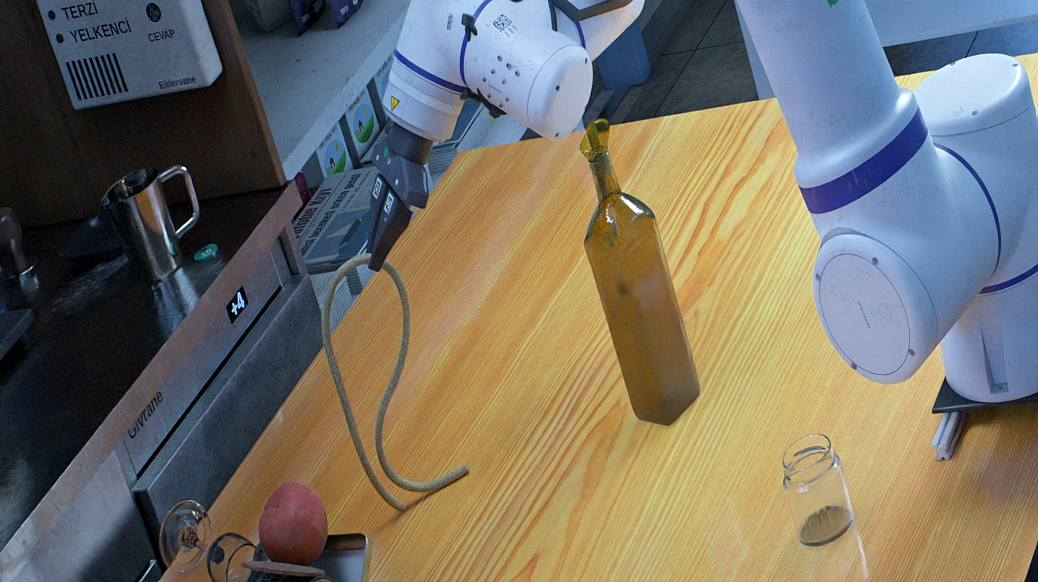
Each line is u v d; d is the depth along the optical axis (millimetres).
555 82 3259
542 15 3314
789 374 3482
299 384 3891
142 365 3693
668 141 4147
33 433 3632
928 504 3149
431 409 3708
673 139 4147
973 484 3153
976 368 3214
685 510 3303
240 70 3956
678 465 3391
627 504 3356
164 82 3948
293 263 4079
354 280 4704
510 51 3279
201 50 3913
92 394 3670
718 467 3358
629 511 3342
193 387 3847
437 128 3351
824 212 3016
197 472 3787
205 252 3917
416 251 4119
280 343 3990
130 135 4068
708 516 3276
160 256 3887
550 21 3314
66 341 3833
